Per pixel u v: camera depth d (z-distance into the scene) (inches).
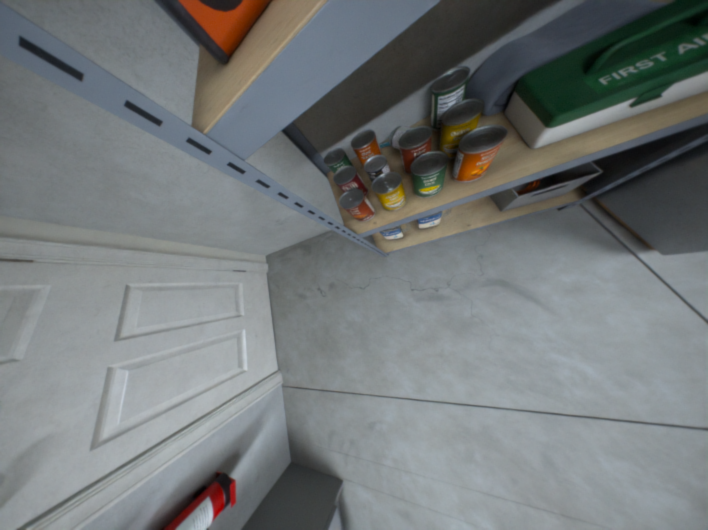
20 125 14.12
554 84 11.78
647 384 20.04
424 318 32.51
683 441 18.33
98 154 17.43
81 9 9.69
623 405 20.50
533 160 14.03
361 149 18.02
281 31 4.78
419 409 29.91
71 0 9.38
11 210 22.21
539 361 24.43
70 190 20.90
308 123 18.20
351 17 4.30
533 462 22.80
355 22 4.40
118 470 21.97
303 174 25.34
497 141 11.91
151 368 28.04
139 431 24.60
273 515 29.75
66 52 4.00
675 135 15.63
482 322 28.33
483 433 25.58
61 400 21.00
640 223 20.74
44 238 24.79
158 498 23.63
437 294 32.32
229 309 42.34
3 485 16.97
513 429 24.25
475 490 24.78
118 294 28.38
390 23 4.52
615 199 21.89
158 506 23.37
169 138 6.24
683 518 17.50
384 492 29.80
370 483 31.06
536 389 24.01
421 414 29.63
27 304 21.89
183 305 35.05
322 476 34.76
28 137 15.01
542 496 21.89
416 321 33.05
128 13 10.07
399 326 34.33
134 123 5.60
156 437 25.58
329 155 20.00
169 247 37.23
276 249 56.14
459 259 31.81
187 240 38.93
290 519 28.77
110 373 24.74
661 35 9.84
